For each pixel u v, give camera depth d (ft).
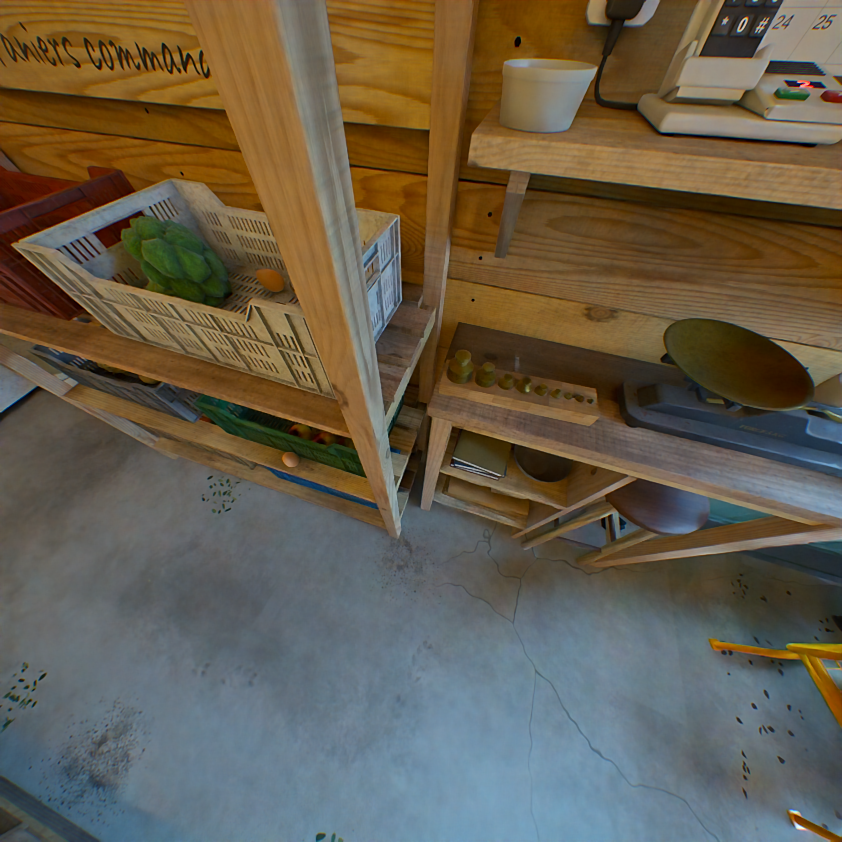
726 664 3.249
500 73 1.205
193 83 1.498
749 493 1.509
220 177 1.955
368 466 1.698
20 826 2.328
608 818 2.622
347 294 0.703
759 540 1.943
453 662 3.229
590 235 1.567
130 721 2.934
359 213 1.546
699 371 1.390
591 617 3.483
